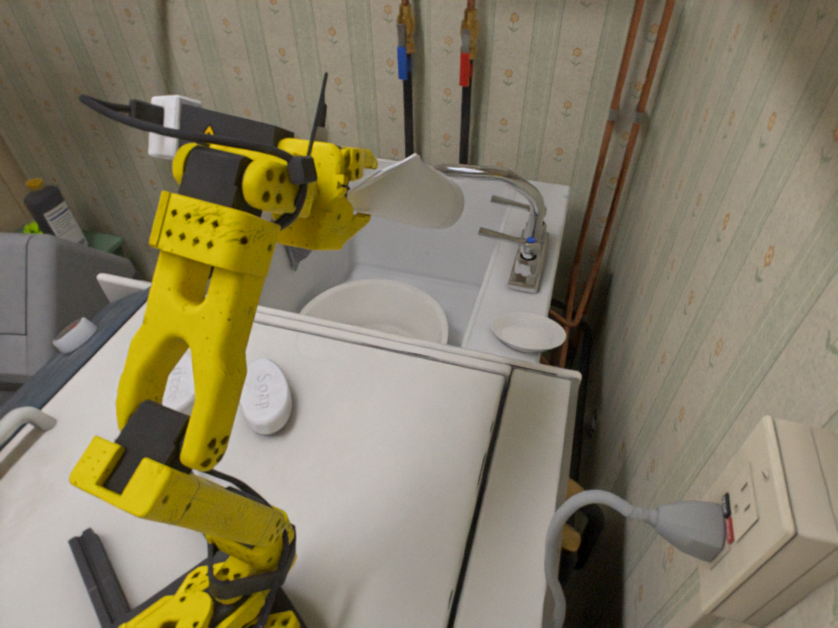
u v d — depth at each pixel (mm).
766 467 279
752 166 499
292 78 1263
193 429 262
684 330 618
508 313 838
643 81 1058
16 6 1340
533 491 541
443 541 501
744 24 622
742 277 468
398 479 546
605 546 816
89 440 581
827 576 263
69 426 594
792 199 398
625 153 1118
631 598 616
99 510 524
